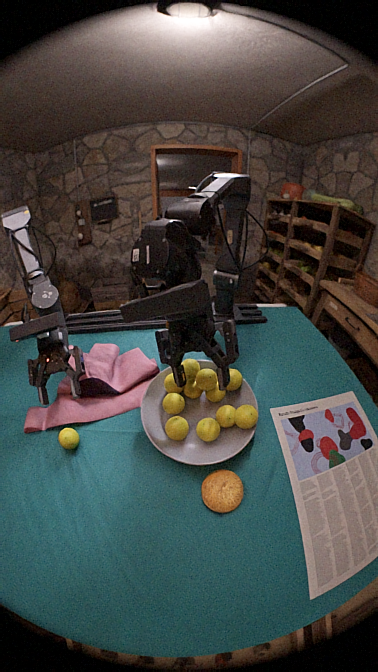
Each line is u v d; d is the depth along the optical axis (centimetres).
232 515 20.0
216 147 128.5
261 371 44.6
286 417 33.9
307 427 31.4
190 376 36.3
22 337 24.9
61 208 152.5
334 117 43.5
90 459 26.7
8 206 93.7
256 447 29.5
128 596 7.8
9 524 11.1
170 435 28.4
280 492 22.1
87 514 18.4
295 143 115.6
